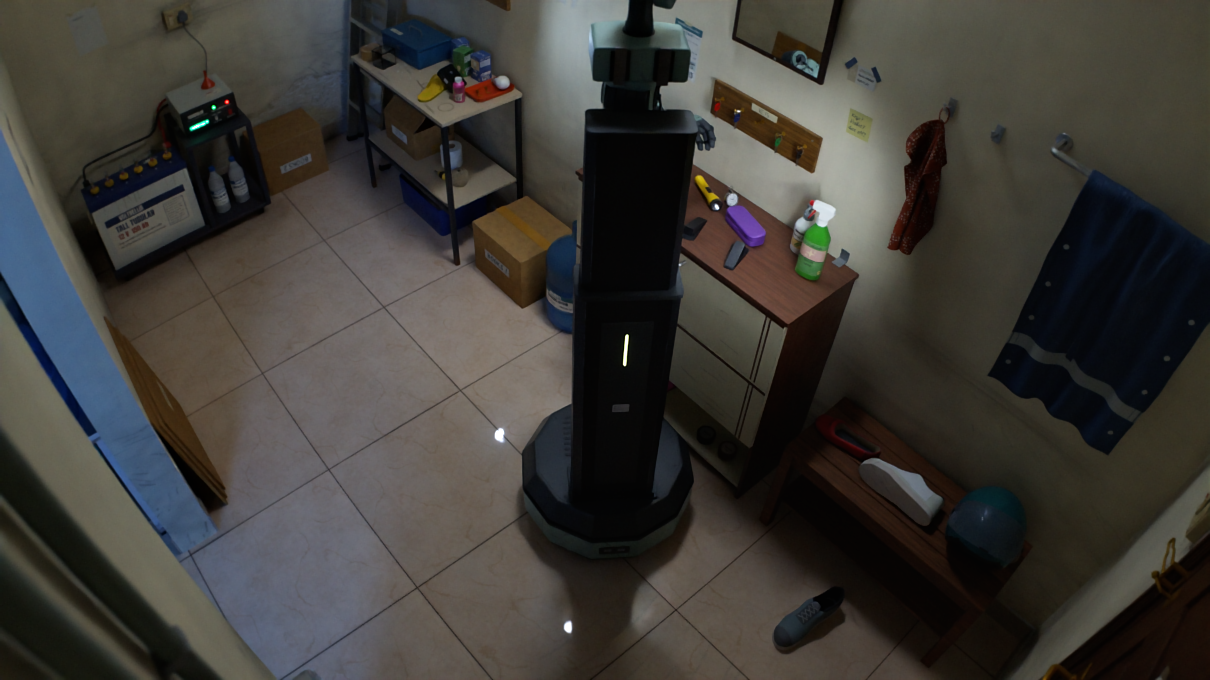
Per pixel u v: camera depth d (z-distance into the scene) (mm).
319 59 3865
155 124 3316
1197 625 960
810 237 2205
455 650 2394
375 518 2680
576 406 2185
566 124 3110
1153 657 1044
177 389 2958
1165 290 1544
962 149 1884
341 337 3228
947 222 2030
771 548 2748
